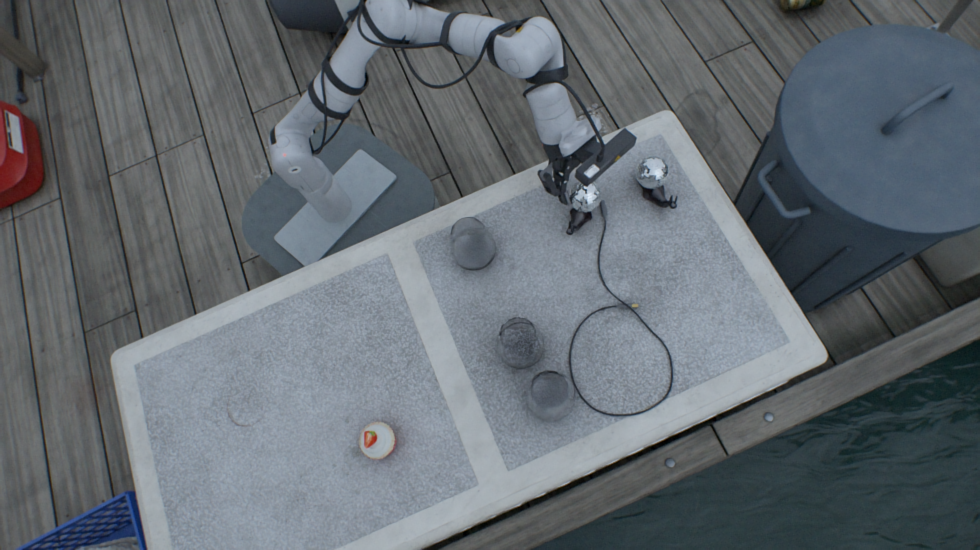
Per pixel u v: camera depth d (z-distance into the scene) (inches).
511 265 48.31
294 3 78.78
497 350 46.18
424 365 46.42
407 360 46.69
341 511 43.54
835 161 43.33
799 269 55.48
